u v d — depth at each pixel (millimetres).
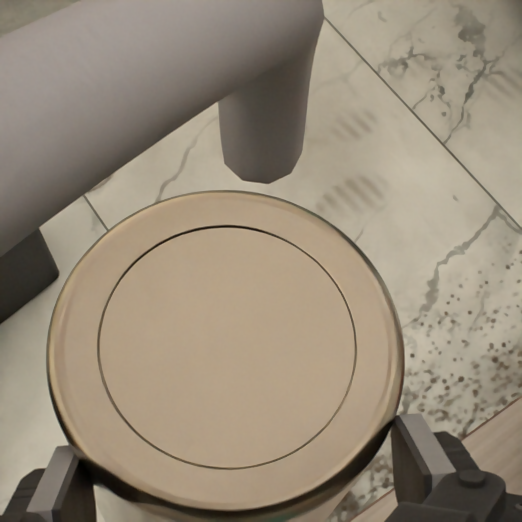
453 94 1733
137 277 215
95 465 196
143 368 205
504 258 1580
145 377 204
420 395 1484
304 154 1696
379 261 1592
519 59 1758
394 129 1707
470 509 161
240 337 210
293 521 201
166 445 198
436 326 1534
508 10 1810
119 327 209
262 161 66
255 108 58
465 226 1611
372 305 216
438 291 1561
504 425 593
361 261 221
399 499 211
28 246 1459
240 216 224
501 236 1598
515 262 1575
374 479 1431
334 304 216
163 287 214
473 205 1628
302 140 68
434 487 179
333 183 1665
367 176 1667
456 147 1682
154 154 1716
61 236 1653
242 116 60
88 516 205
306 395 205
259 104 57
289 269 219
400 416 210
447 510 150
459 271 1574
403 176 1662
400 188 1652
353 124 1718
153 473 195
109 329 208
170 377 205
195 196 226
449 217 1621
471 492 167
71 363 204
